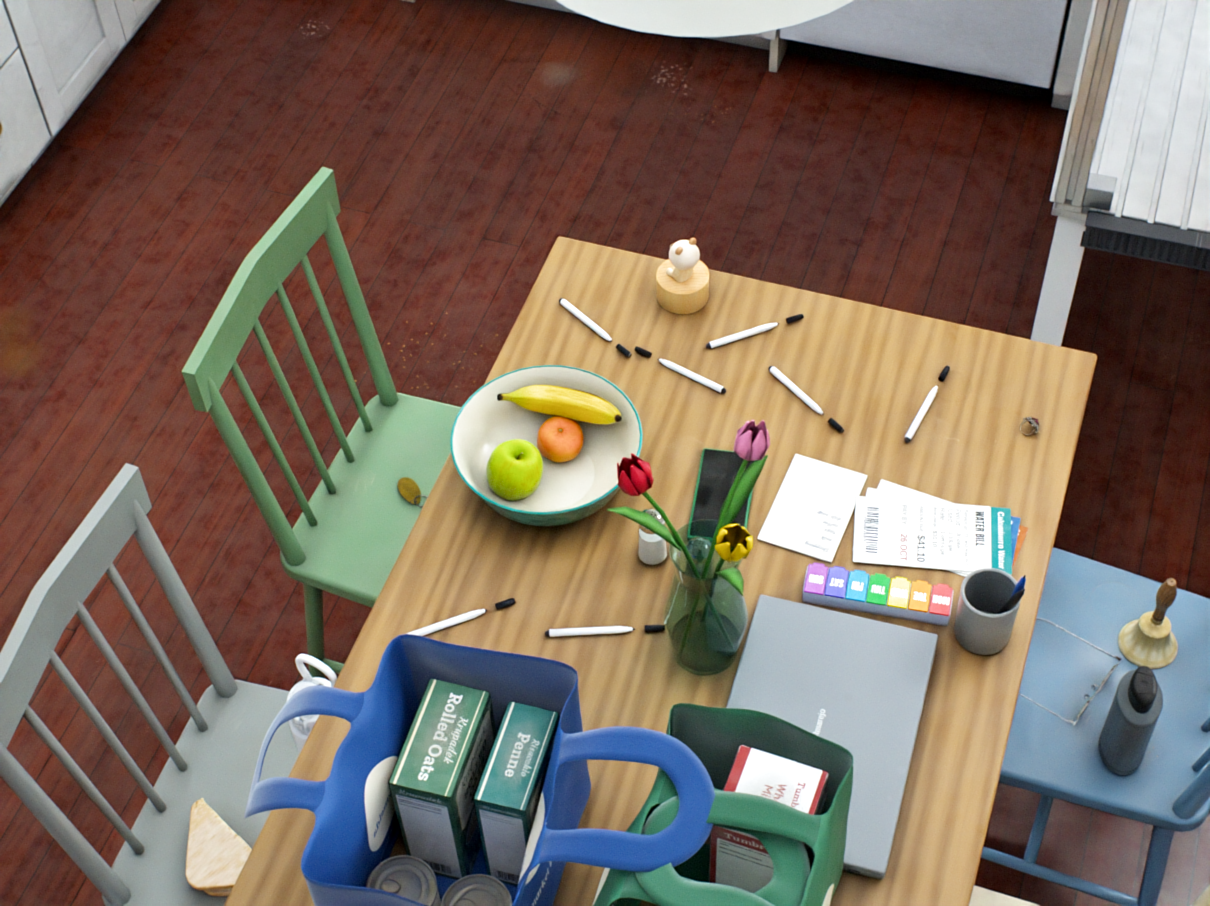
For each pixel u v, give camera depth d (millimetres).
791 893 1794
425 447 2867
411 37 4209
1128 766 2447
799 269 3706
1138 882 2853
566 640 2279
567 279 2669
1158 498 3316
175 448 3466
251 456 2556
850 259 3719
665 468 2444
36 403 3549
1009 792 2958
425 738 1969
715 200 3839
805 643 2237
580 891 2068
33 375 3595
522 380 2456
